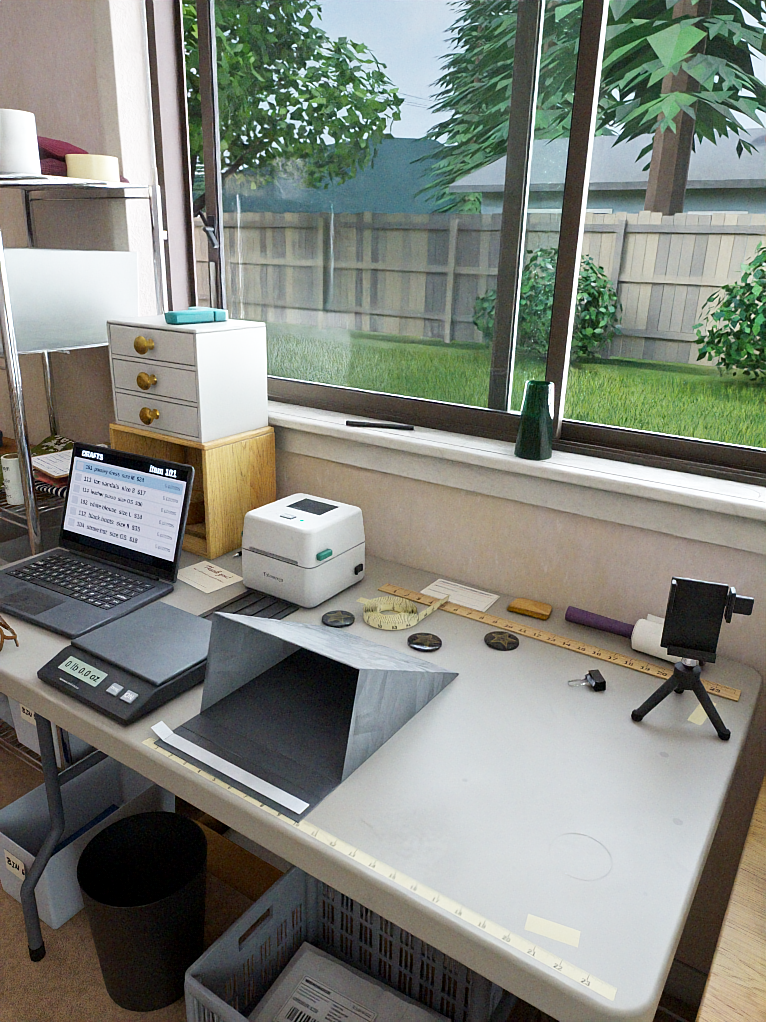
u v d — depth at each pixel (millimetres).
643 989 654
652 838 823
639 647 1189
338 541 1334
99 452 1463
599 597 1312
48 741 1381
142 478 1407
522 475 1319
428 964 1351
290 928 1434
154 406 1492
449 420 1497
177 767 914
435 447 1381
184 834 1476
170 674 1033
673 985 1426
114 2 1580
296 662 1145
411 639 1212
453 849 800
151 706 1008
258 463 1567
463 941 708
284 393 1722
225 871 1646
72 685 1041
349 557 1371
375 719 932
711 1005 747
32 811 1661
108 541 1444
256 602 1328
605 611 1313
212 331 1405
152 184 1750
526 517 1351
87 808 1791
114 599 1302
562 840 817
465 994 1317
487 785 897
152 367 1465
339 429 1496
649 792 893
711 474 1235
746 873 908
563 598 1353
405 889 749
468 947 707
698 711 1054
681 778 918
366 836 815
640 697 1083
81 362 1961
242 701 1044
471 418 1468
